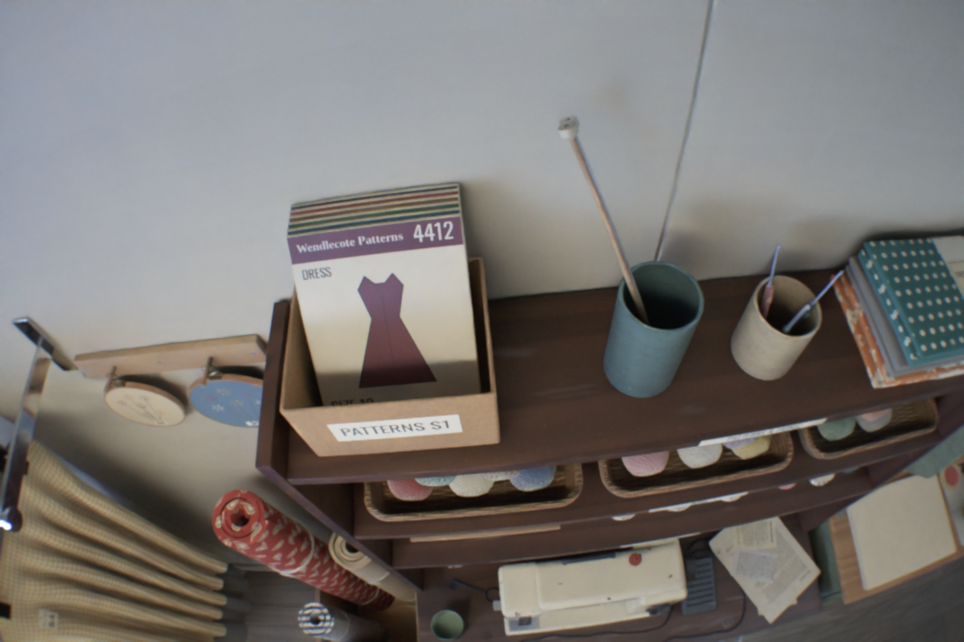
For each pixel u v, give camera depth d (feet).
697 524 3.343
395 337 1.779
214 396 2.497
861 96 1.422
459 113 1.490
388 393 1.858
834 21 1.207
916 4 1.103
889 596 5.936
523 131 1.558
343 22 1.218
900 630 5.621
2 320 2.020
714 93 1.452
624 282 1.679
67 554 2.599
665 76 1.407
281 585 6.835
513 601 3.504
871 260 1.871
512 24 1.266
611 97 1.467
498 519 2.612
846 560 3.932
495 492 2.660
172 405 2.555
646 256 2.064
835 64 1.332
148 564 3.451
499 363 2.050
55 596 2.301
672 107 1.498
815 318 1.745
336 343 1.782
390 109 1.458
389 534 2.600
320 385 1.841
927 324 1.667
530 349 2.072
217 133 1.443
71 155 1.392
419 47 1.304
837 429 2.479
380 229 1.640
